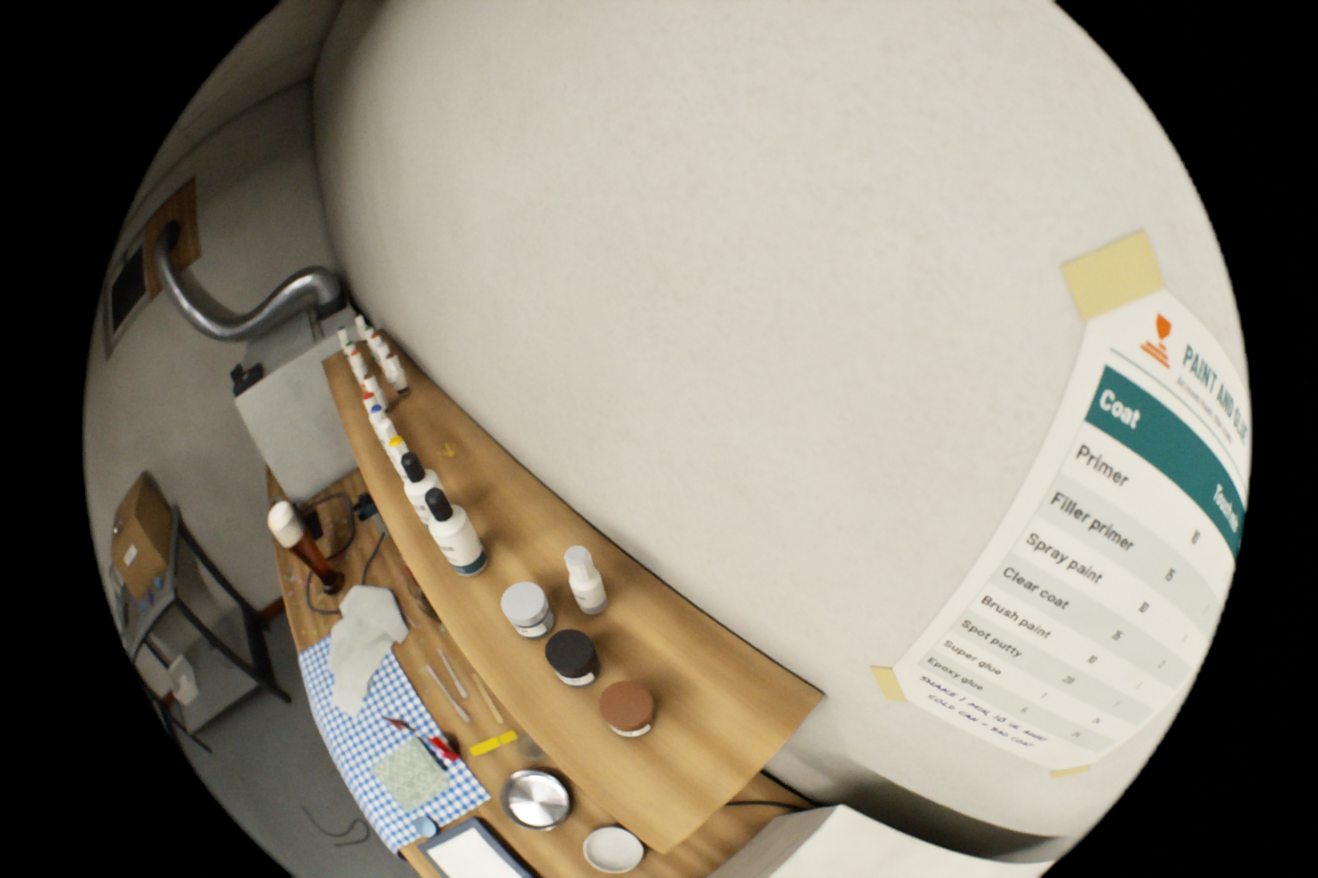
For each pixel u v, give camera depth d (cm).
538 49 17.3
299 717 114.6
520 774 51.4
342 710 56.3
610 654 33.5
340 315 106.9
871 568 20.3
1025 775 15.9
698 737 27.5
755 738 27.1
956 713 19.6
